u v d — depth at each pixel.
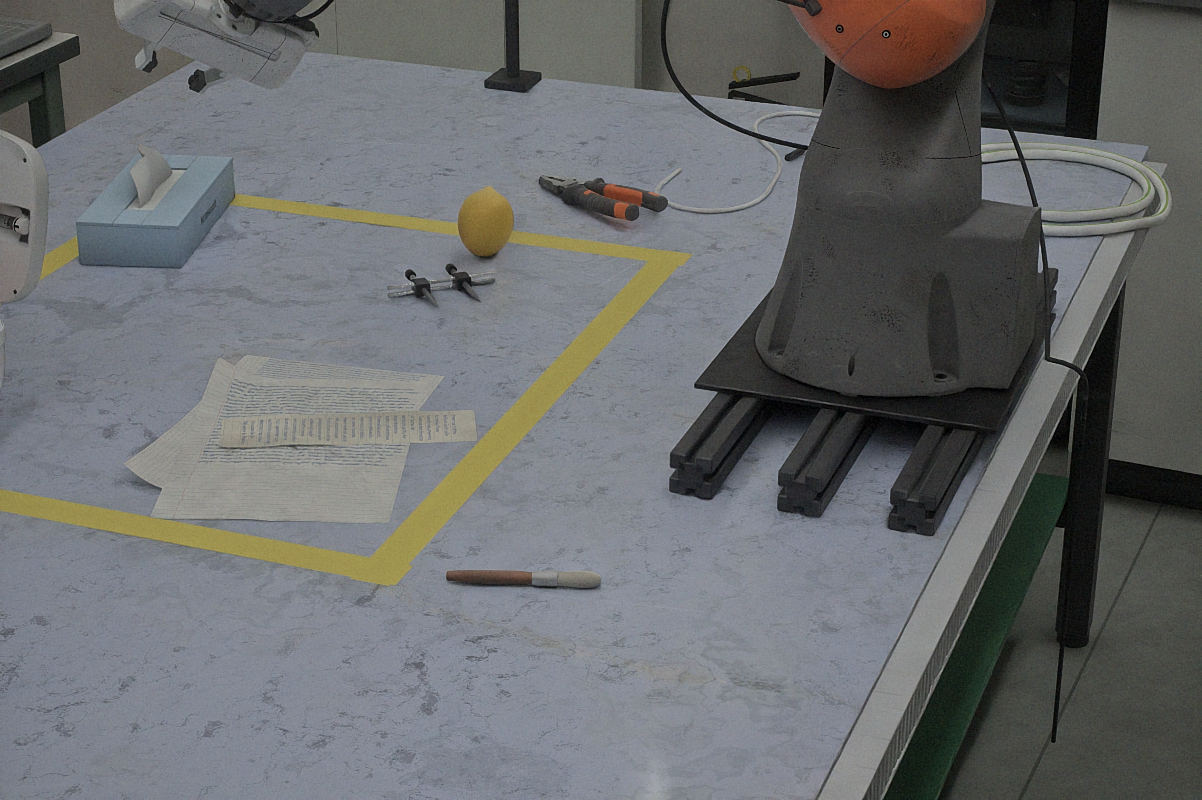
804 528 2.067
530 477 2.157
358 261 2.637
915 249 2.172
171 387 2.334
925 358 2.194
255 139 3.017
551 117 3.096
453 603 1.950
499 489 2.135
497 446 2.214
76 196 2.827
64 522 2.078
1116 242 2.695
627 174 2.896
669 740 1.765
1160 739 3.044
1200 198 3.369
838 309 2.198
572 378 2.352
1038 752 3.017
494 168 2.916
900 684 1.841
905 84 2.102
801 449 2.116
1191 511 3.612
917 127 2.180
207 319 2.489
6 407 2.293
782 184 2.863
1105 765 2.990
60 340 2.439
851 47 2.063
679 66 4.226
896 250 2.171
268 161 2.940
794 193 2.834
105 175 2.895
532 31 4.127
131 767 1.734
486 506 2.105
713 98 3.168
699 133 3.036
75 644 1.891
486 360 2.393
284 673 1.851
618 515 2.089
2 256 2.239
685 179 2.879
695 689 1.829
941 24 2.049
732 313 2.502
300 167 2.920
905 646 1.893
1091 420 3.106
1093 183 2.865
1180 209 3.387
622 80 4.110
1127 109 3.362
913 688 1.836
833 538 2.050
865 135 2.186
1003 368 2.205
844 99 2.215
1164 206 2.792
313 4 4.242
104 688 1.832
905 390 2.194
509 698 1.818
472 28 4.162
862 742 1.768
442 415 2.274
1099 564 3.462
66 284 2.577
